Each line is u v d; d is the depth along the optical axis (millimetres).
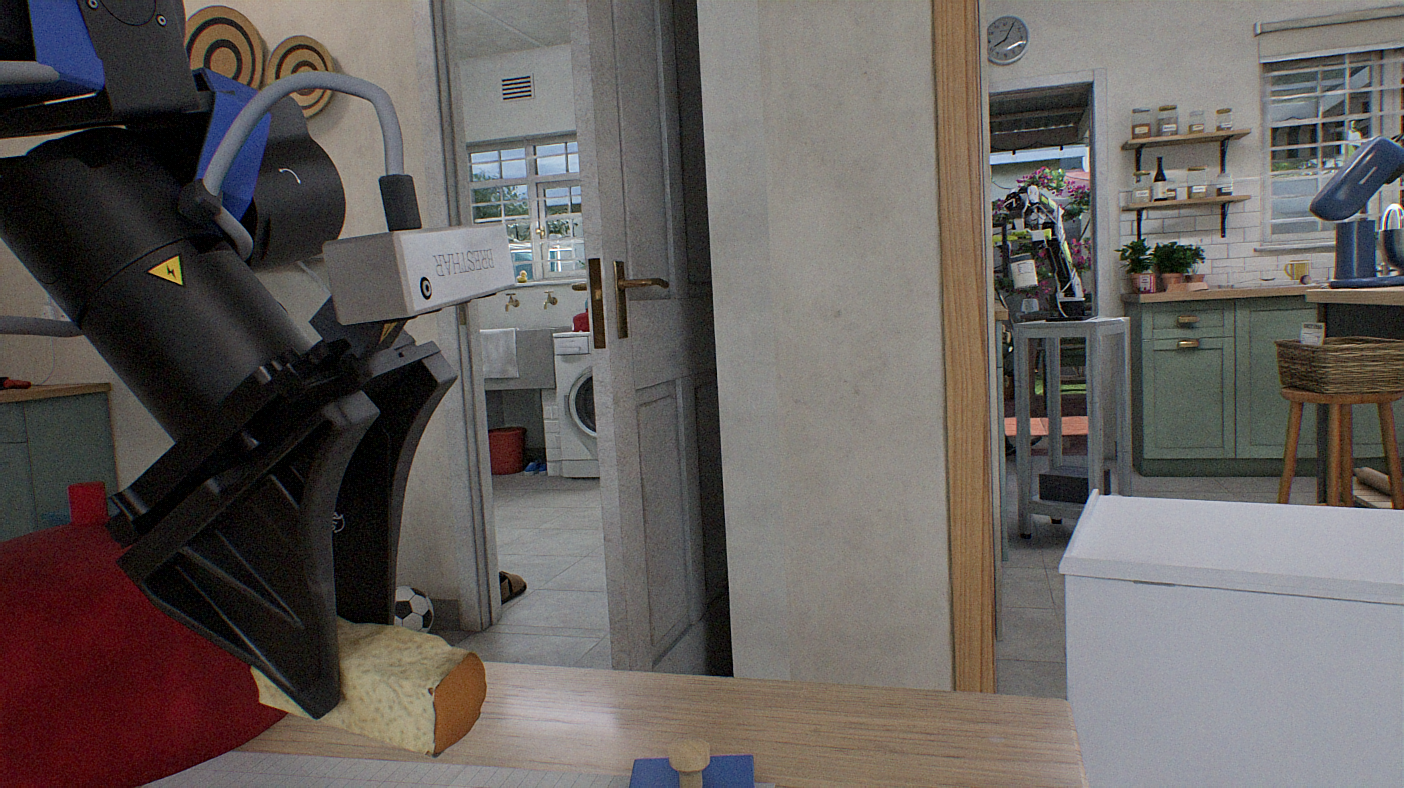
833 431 1843
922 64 1726
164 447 3222
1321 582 1549
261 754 473
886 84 1748
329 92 2844
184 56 320
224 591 327
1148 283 4588
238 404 299
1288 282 4836
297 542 319
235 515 319
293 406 321
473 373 2898
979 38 2253
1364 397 2634
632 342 1886
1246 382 4423
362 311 278
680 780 397
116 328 311
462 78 6059
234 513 319
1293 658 1583
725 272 1873
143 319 309
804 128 1799
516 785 427
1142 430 4592
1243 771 1640
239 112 354
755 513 1906
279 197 373
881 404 1811
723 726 476
